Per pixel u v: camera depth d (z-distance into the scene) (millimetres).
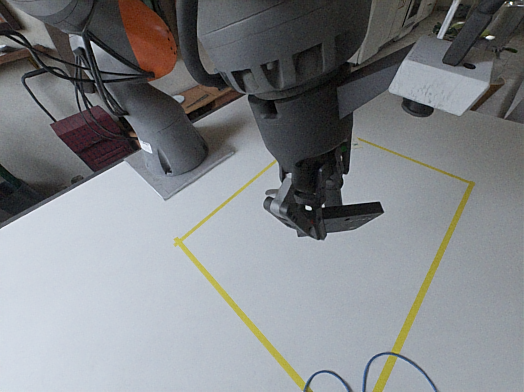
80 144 1412
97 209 699
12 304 524
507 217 584
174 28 1745
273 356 425
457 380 386
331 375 402
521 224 569
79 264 580
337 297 486
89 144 1448
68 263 584
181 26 75
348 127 155
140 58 494
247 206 667
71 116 1457
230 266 548
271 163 784
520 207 601
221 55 114
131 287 531
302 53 107
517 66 2909
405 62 97
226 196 698
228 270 542
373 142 822
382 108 968
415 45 106
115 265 571
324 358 419
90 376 425
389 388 386
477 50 103
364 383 389
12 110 1340
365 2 102
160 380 414
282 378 404
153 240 612
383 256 539
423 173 705
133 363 433
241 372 413
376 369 403
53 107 1466
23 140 1442
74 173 1751
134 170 797
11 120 1358
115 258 584
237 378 408
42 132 1490
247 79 122
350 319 457
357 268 524
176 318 480
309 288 502
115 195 734
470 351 411
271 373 409
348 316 461
